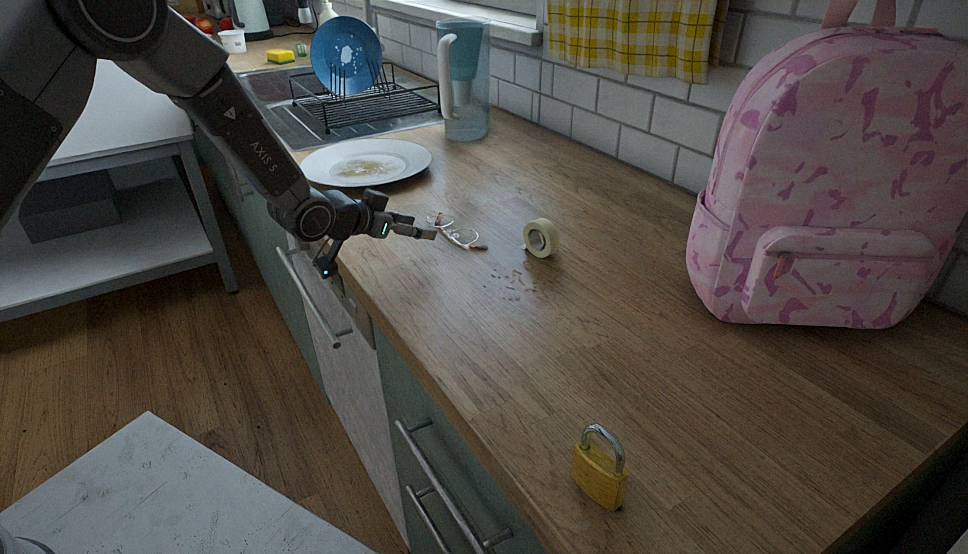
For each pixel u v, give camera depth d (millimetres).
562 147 1187
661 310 692
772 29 763
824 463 494
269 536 638
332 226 637
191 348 2060
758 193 566
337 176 1058
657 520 451
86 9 348
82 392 1871
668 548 431
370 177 1051
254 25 2324
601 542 436
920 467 504
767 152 542
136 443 756
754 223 584
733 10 805
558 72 1186
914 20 622
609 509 460
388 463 1092
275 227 1450
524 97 1321
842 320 612
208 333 2135
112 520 657
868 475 482
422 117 1386
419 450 673
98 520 657
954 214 558
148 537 638
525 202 959
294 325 1790
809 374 591
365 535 1421
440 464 749
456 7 1542
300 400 1829
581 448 463
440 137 1252
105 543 632
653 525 447
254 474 1584
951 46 484
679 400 563
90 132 1786
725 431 528
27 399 1846
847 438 517
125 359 2012
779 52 551
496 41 1356
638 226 880
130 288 2408
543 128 1296
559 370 604
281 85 1892
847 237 556
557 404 562
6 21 329
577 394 573
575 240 845
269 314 2232
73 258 2168
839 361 608
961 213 558
